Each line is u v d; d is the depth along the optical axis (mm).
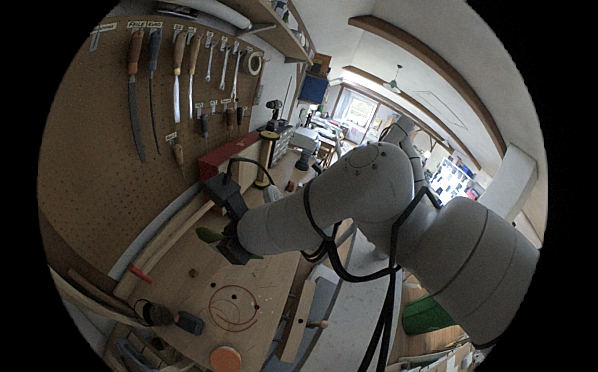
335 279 1201
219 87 386
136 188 253
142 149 215
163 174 349
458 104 905
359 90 4866
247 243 175
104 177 138
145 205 299
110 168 152
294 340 303
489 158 1060
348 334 315
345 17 576
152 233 362
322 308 880
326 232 139
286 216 143
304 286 475
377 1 275
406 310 992
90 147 79
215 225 575
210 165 432
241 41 352
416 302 950
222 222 598
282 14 289
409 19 287
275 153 1001
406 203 84
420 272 55
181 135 368
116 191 183
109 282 128
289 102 1374
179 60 183
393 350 624
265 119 1027
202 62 280
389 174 78
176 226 466
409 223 101
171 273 348
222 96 466
